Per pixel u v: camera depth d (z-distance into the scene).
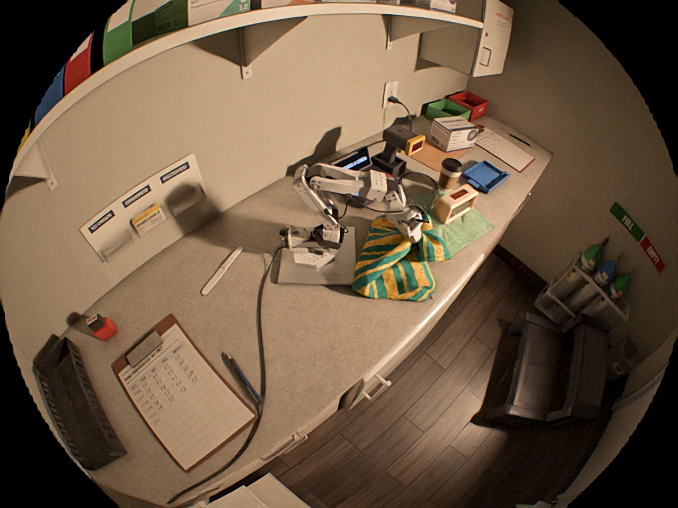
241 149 0.715
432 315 0.735
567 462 0.947
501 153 1.069
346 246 0.733
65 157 0.342
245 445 0.454
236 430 0.468
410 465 1.113
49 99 0.114
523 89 1.068
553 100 0.974
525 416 1.044
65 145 0.325
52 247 0.413
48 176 0.313
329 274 0.684
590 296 1.267
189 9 0.208
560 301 1.462
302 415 0.502
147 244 0.668
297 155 0.880
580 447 0.989
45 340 0.460
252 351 0.575
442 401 1.318
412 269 0.660
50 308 0.460
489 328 1.564
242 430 0.470
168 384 0.506
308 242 0.660
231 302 0.640
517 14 0.739
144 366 0.521
